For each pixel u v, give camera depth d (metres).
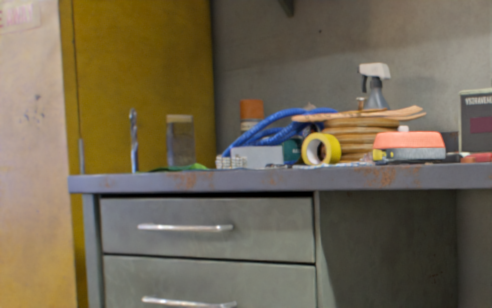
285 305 1.363
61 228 1.797
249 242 1.394
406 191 1.583
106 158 1.857
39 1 1.763
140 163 1.950
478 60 1.769
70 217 1.777
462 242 1.833
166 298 1.520
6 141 1.877
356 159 1.599
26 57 1.807
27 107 1.822
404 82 1.875
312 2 1.994
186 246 1.478
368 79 1.927
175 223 1.487
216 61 2.184
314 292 1.328
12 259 1.909
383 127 1.621
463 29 1.782
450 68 1.808
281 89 2.073
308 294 1.334
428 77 1.840
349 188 1.240
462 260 1.837
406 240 1.588
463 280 1.841
